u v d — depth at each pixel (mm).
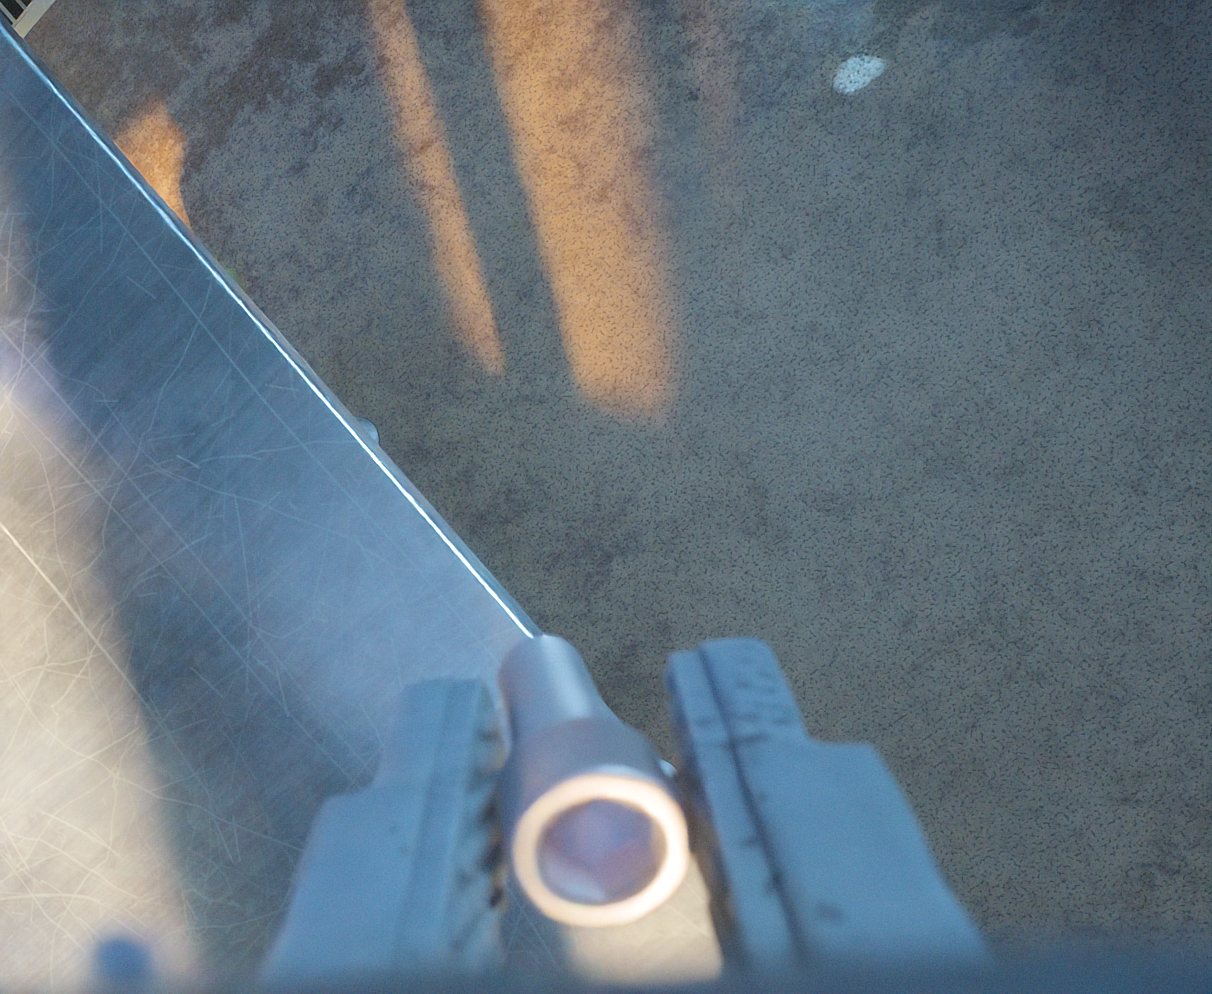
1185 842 861
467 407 1055
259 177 1128
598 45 1014
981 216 909
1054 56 892
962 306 914
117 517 280
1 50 292
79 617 284
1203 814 857
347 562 259
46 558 287
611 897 89
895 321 931
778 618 961
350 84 1095
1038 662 895
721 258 978
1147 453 870
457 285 1058
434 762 93
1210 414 857
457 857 80
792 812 71
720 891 71
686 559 987
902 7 930
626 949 237
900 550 929
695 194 985
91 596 282
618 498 1007
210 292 271
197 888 272
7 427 291
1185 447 862
